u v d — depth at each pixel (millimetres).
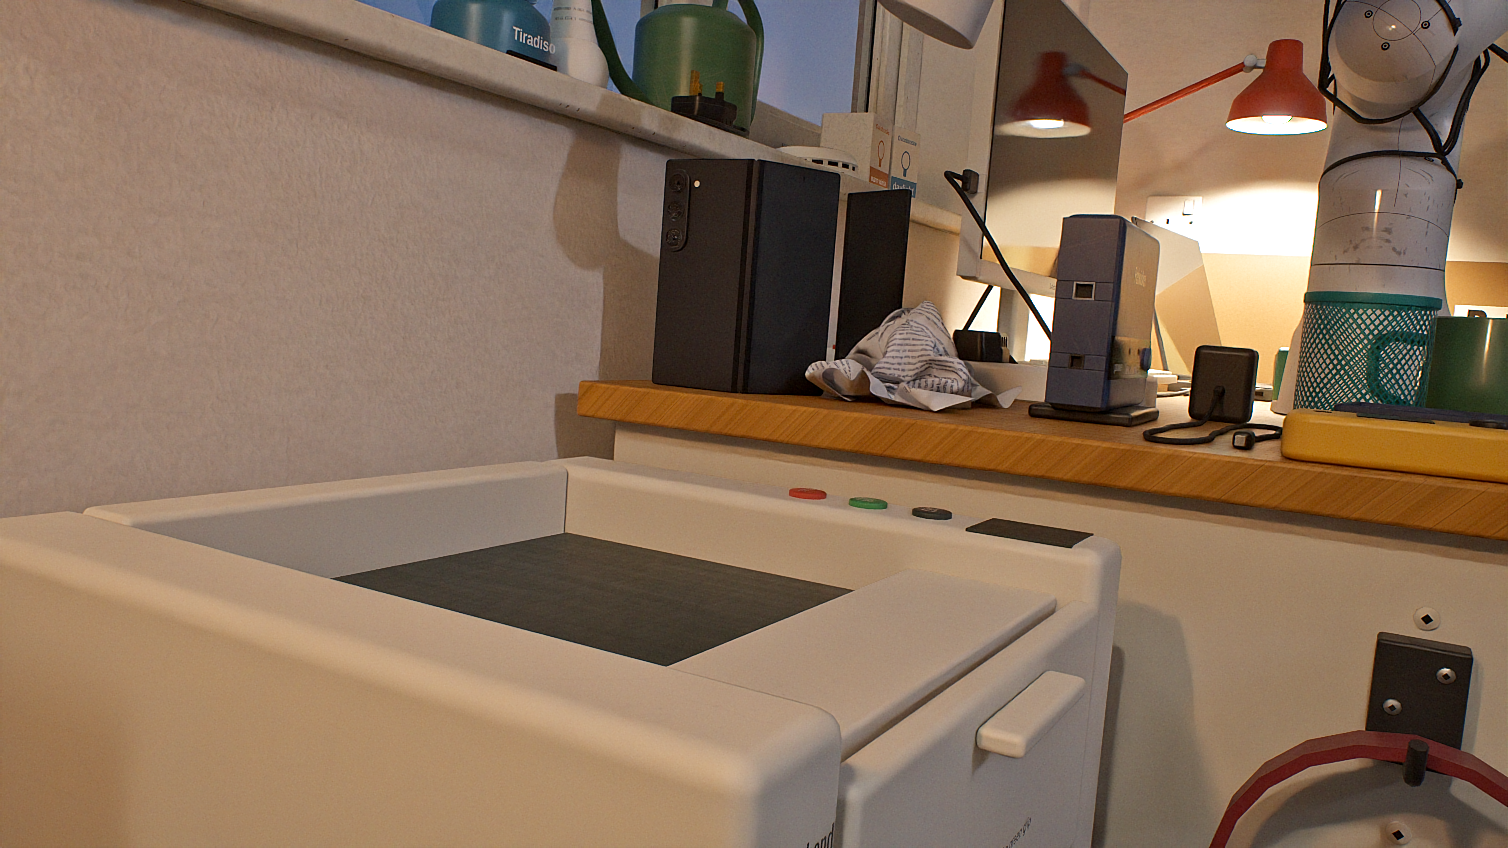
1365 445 555
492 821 264
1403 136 1031
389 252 656
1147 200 1839
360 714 285
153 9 520
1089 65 1320
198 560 363
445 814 271
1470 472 536
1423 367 790
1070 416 744
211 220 557
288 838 301
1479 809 545
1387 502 541
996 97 1055
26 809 367
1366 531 564
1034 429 651
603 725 250
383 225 650
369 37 603
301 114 595
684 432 765
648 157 864
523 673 276
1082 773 512
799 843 251
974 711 349
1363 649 567
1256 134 1762
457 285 705
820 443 692
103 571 345
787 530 575
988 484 660
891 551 546
